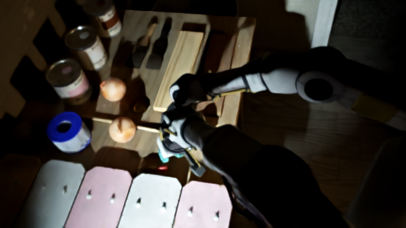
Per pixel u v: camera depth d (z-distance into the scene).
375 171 0.784
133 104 1.211
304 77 0.680
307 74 0.674
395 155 0.798
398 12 2.397
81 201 1.008
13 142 1.178
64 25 1.426
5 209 1.018
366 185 0.770
